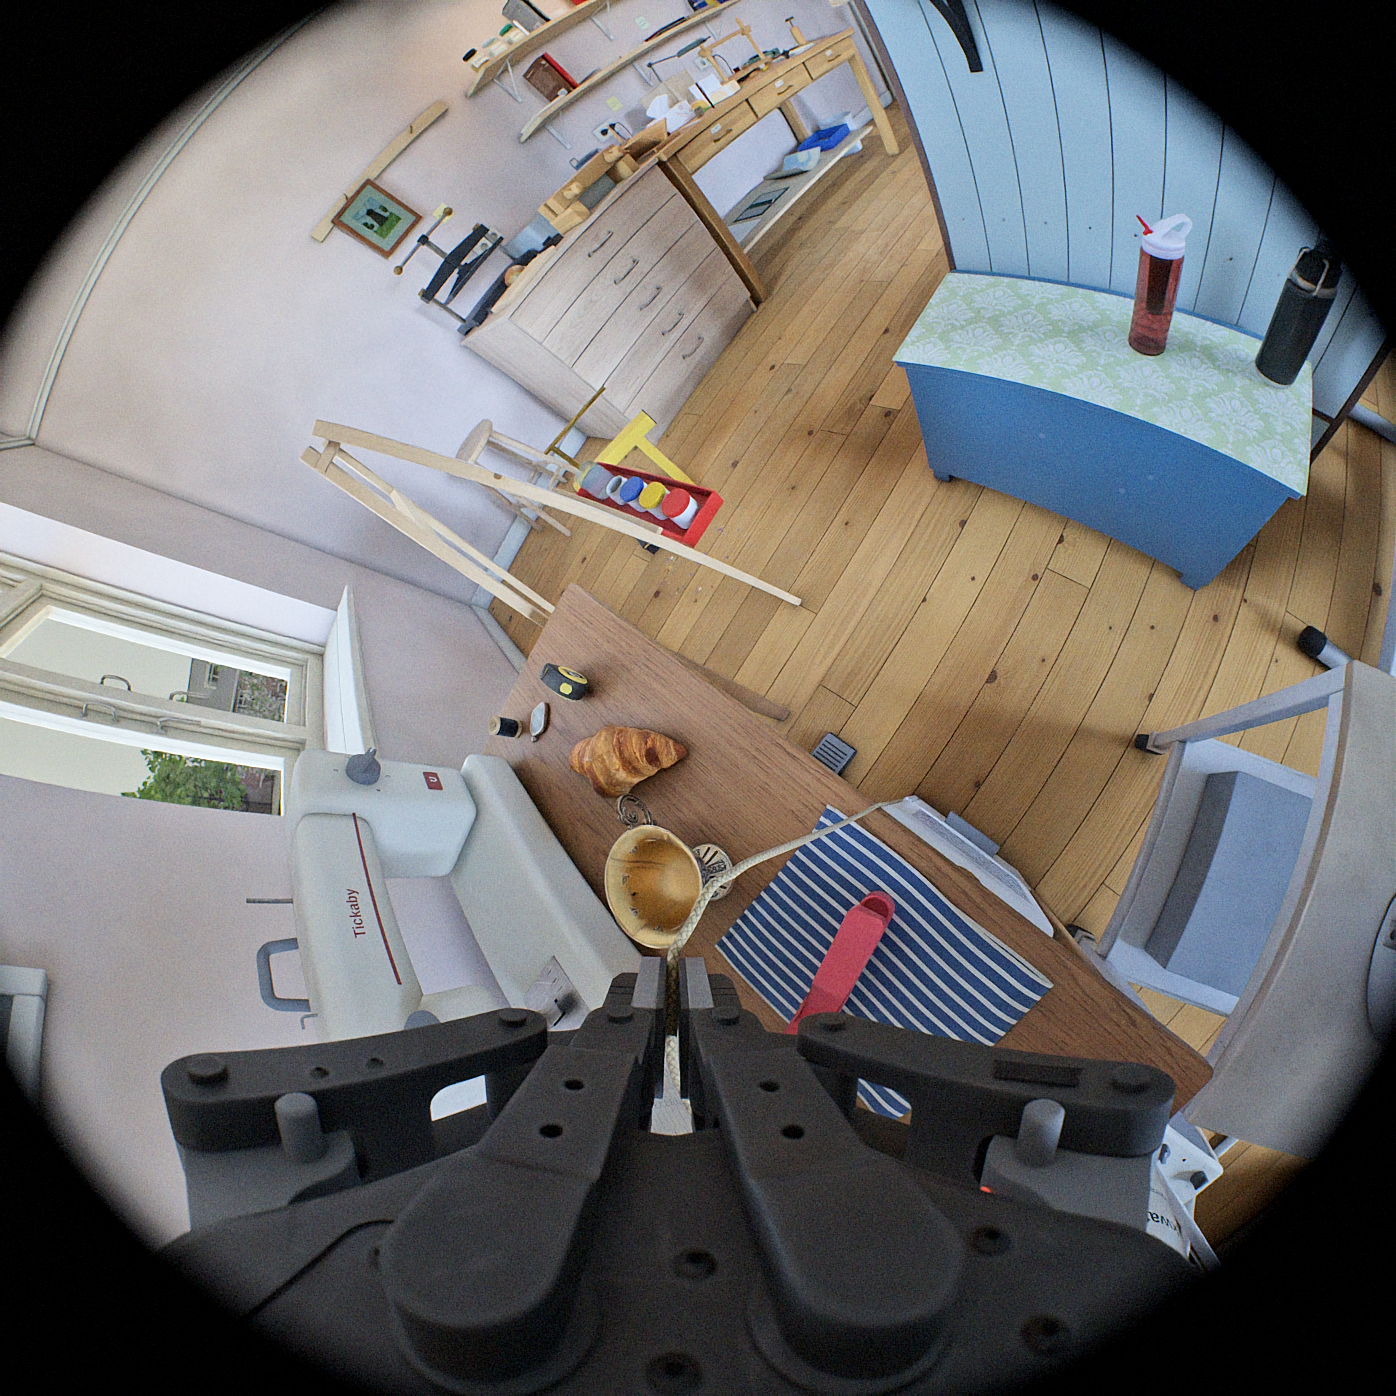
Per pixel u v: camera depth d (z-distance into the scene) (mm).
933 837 499
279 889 402
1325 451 325
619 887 324
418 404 1505
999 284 557
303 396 1152
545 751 536
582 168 863
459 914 583
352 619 1007
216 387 876
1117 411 427
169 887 277
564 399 1688
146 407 698
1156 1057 134
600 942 357
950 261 637
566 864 435
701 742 403
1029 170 322
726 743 388
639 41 744
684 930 108
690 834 388
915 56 214
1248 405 276
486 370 1609
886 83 1321
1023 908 408
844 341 1285
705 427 1594
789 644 1188
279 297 851
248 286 739
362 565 1719
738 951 332
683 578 1471
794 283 1513
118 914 202
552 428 1994
